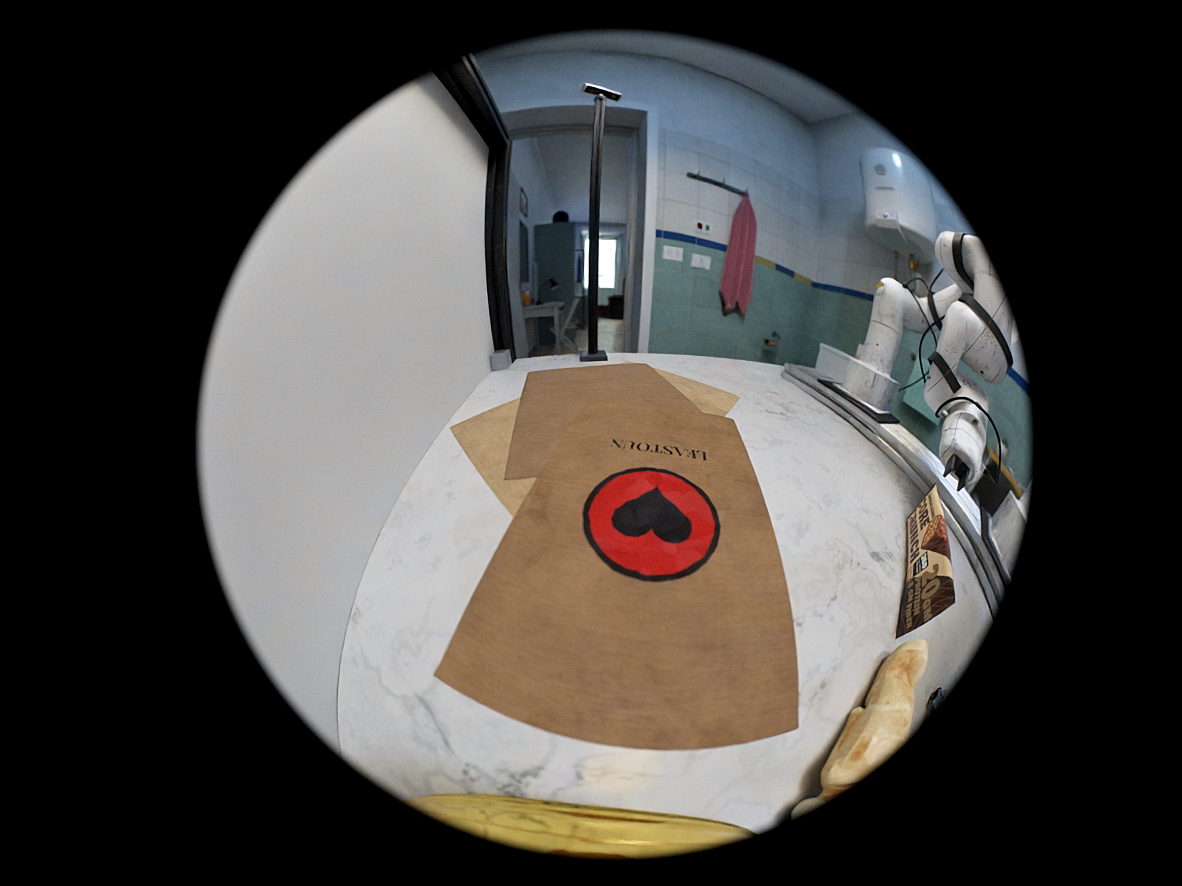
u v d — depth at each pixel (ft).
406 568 0.360
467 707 0.168
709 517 0.539
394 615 0.262
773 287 3.619
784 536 0.478
